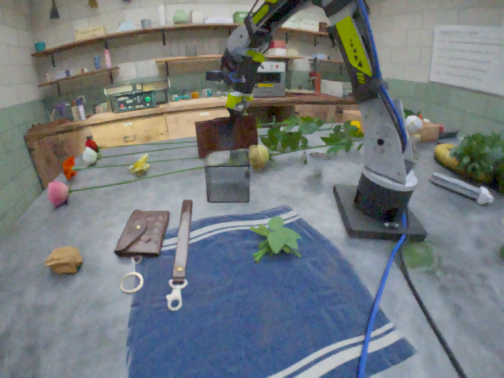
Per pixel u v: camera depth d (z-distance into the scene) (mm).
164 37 1921
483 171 266
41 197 442
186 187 439
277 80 1909
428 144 583
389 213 267
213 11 1883
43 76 1835
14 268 238
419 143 596
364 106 249
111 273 244
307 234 278
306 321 167
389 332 130
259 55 458
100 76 1992
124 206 388
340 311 167
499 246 145
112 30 1797
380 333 133
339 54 2294
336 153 507
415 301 147
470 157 293
